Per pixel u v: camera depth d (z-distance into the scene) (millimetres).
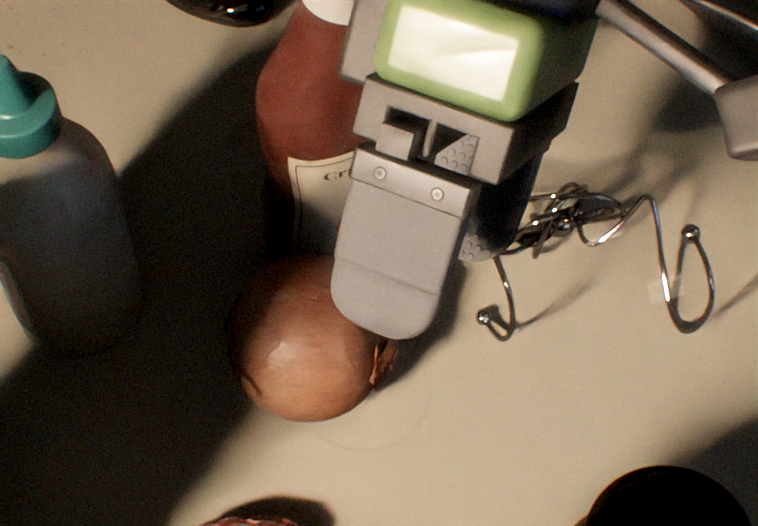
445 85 427
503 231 530
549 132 484
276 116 557
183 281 666
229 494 607
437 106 430
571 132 723
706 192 706
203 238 679
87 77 732
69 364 639
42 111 518
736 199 704
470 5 420
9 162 530
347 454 620
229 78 735
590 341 656
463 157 527
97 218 560
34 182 535
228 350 598
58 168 538
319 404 583
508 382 642
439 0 422
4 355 640
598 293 670
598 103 734
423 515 606
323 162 572
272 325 574
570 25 448
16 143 516
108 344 635
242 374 590
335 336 574
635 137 723
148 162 703
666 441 629
